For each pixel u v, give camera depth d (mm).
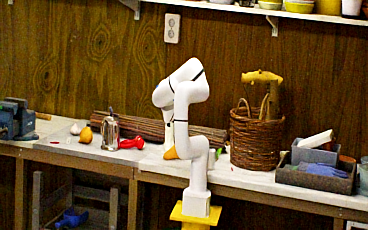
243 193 3404
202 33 3966
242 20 3891
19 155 3740
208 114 4014
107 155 3597
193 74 3283
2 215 4498
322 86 3806
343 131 3802
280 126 3543
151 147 3797
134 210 3584
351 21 3427
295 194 3303
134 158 3587
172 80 3354
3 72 4371
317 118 3835
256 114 3730
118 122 3685
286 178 3356
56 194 3993
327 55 3778
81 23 4177
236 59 3927
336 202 3251
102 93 4191
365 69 3729
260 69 3894
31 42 4289
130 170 3564
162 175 3516
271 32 3852
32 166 4391
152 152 3686
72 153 3640
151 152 3684
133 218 3591
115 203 3633
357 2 3416
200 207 3278
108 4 4112
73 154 3639
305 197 3291
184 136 3208
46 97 4304
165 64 4057
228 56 3938
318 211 3307
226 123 3989
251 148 3502
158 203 4171
